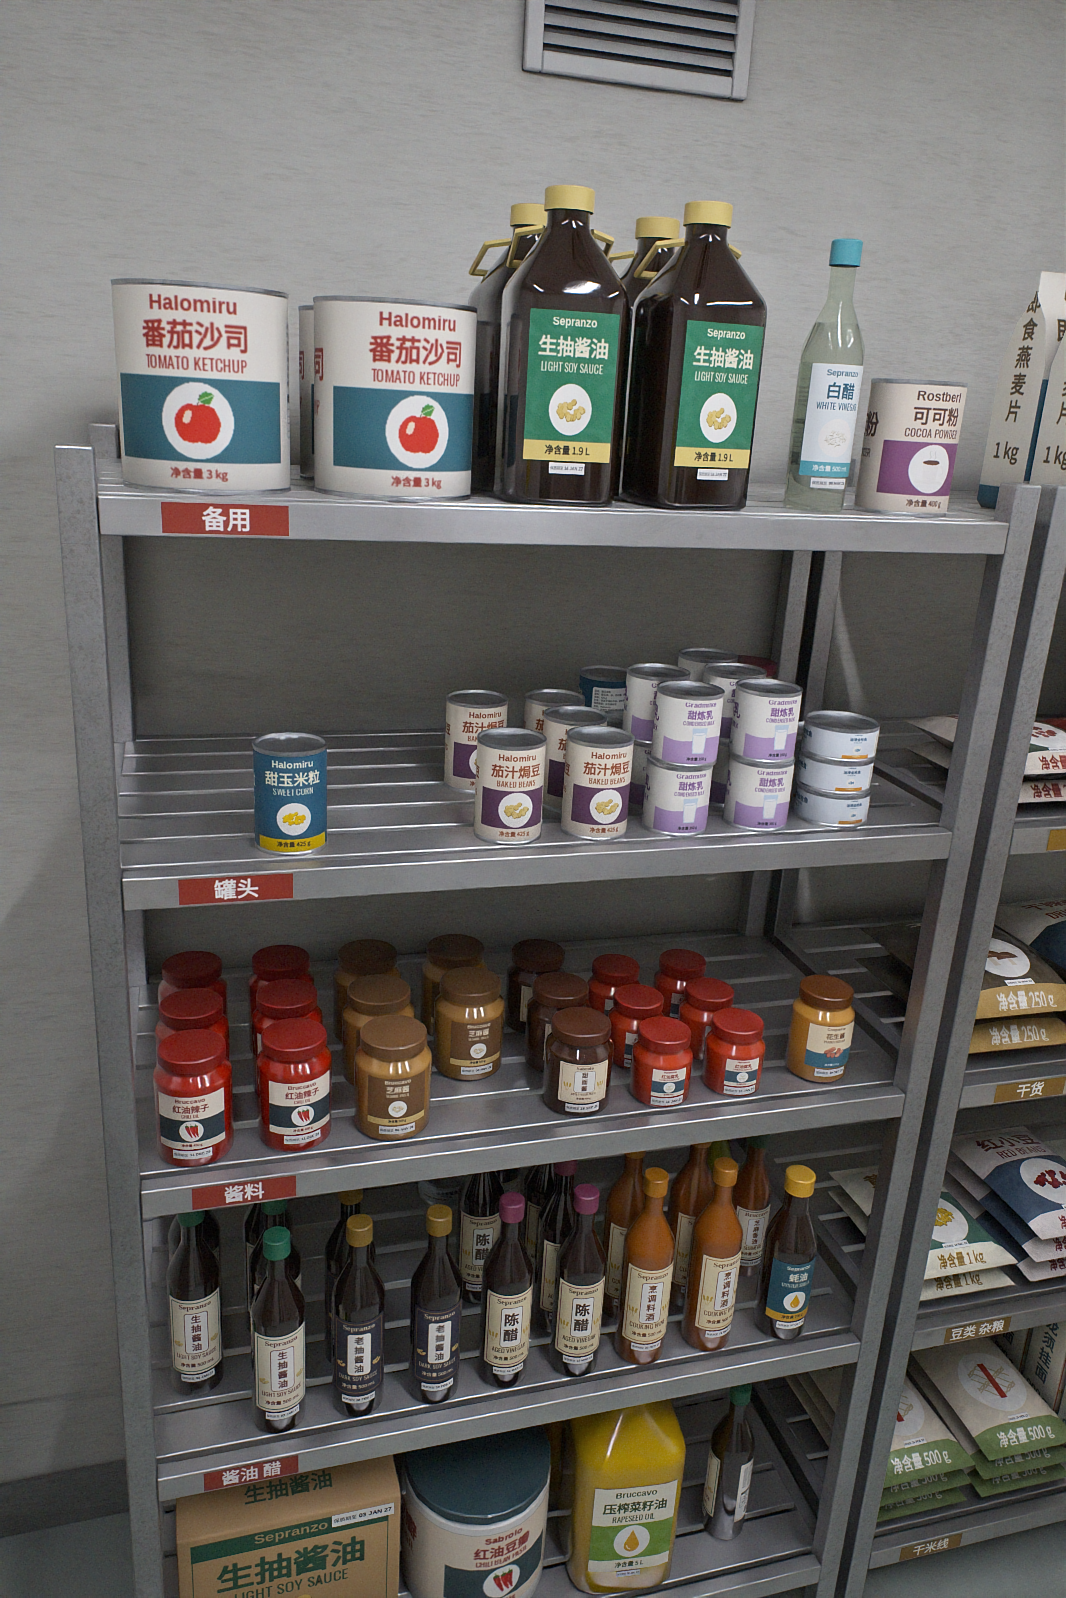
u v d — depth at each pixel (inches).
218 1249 60.47
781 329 65.31
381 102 56.23
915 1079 59.38
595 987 63.08
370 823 51.66
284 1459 55.86
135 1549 55.12
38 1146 68.71
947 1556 78.71
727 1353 63.68
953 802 54.95
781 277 64.37
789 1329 64.05
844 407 48.55
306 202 56.71
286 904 68.14
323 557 62.34
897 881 80.09
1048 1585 77.21
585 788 50.48
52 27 51.75
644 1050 56.84
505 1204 57.48
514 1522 63.34
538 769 49.62
